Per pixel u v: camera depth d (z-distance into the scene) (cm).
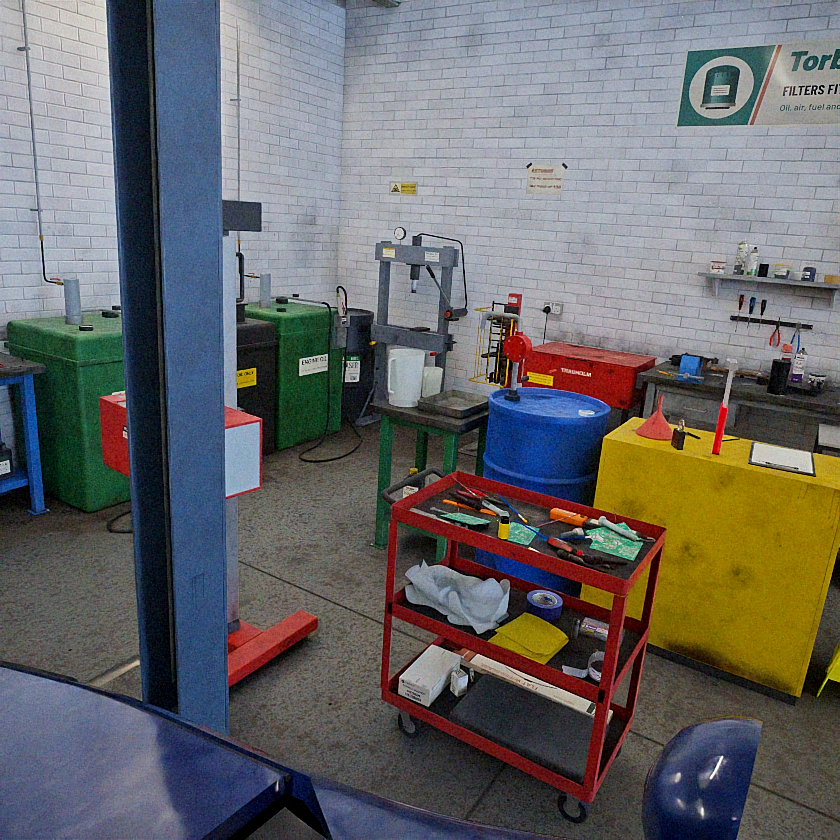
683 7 444.5
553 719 222.3
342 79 595.7
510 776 220.0
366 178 603.9
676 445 272.6
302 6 540.9
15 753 72.4
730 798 57.2
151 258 176.0
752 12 424.4
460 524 209.9
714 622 272.6
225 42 487.4
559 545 198.7
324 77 576.9
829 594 351.4
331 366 541.2
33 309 411.0
